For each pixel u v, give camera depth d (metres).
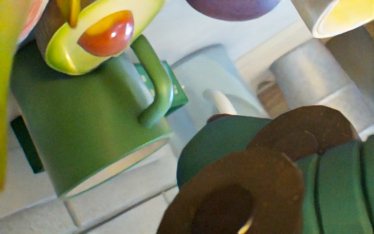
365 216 0.078
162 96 0.355
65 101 0.360
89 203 0.677
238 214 0.086
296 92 1.068
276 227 0.082
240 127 0.163
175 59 0.640
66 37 0.291
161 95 0.355
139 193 0.777
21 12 0.065
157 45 0.550
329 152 0.092
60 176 0.357
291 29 0.880
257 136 0.153
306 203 0.083
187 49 0.630
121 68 0.384
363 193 0.081
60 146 0.356
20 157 0.599
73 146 0.353
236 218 0.086
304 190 0.085
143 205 0.769
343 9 0.287
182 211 0.093
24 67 0.370
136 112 0.370
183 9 0.494
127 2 0.294
